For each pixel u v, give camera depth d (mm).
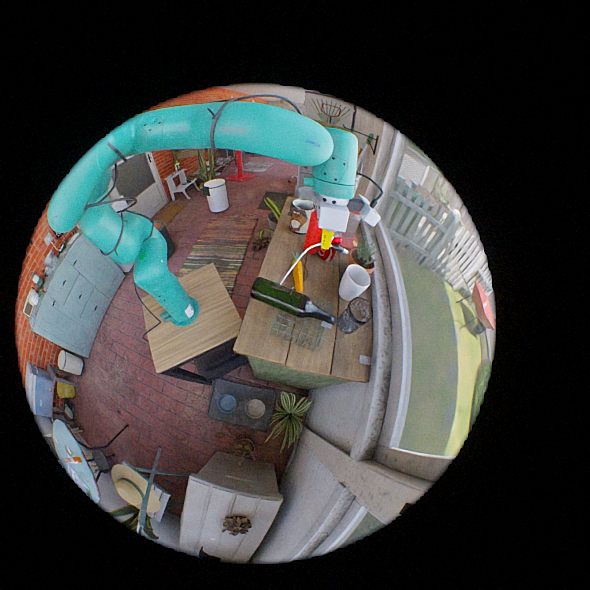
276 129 93
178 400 1145
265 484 626
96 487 264
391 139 219
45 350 814
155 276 373
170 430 1050
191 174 2343
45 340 818
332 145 108
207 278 701
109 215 207
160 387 1181
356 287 426
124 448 942
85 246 941
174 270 1614
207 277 703
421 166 172
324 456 493
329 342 464
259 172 2613
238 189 2276
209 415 1100
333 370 433
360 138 508
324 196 225
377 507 122
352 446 383
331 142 104
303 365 443
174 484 852
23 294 402
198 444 1015
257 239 1688
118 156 82
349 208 238
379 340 427
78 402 1062
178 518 650
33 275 483
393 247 510
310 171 1207
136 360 1266
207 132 98
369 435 327
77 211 103
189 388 1181
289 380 860
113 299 1533
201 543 298
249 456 981
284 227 654
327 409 725
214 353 1025
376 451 297
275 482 661
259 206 2002
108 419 1037
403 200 377
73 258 842
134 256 312
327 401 764
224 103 62
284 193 2169
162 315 606
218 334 606
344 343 460
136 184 1471
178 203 2226
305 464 670
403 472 160
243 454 838
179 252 1716
